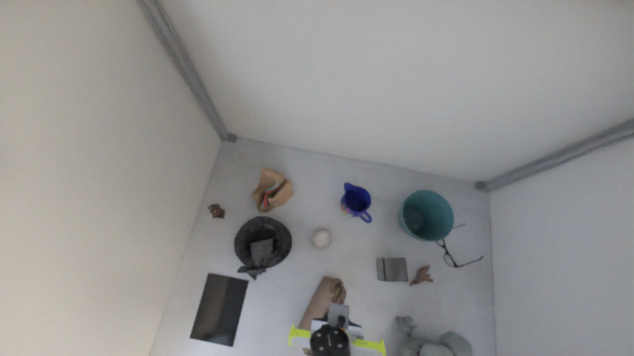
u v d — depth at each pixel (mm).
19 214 349
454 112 633
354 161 998
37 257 384
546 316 669
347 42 501
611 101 513
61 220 410
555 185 715
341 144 904
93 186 458
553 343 639
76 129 406
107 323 563
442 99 598
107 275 535
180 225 807
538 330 683
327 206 937
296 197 944
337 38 497
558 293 651
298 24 484
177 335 790
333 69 575
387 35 470
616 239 552
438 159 872
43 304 408
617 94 495
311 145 957
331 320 413
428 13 419
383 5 420
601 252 575
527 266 753
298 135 903
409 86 580
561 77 483
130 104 507
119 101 479
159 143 622
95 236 484
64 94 377
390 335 809
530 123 618
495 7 391
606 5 361
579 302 599
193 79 666
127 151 523
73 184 419
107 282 539
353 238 903
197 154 828
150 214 641
